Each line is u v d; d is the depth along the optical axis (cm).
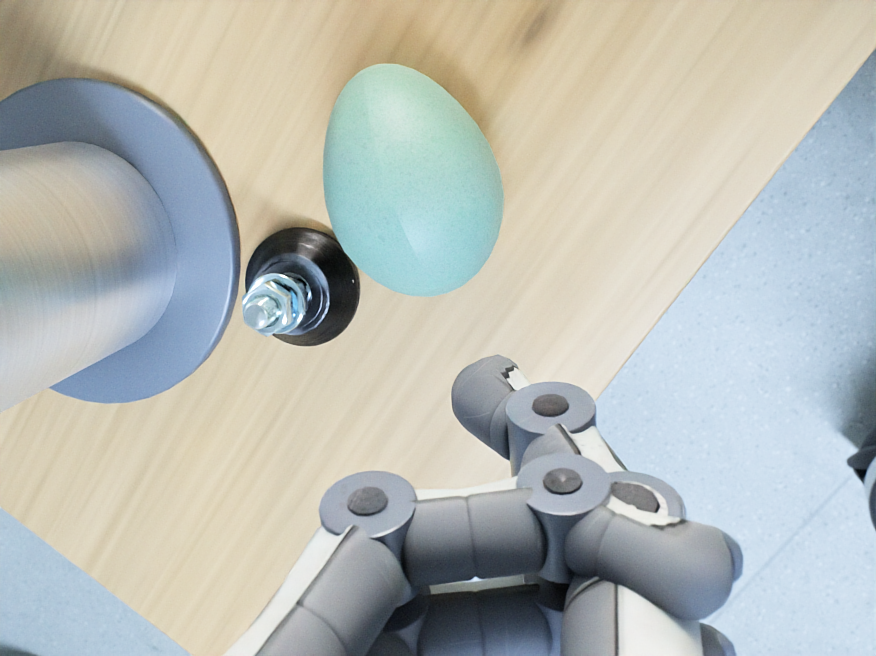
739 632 114.9
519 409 21.3
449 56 35.8
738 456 110.0
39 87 40.3
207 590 45.0
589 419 20.7
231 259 39.6
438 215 31.6
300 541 42.9
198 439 43.2
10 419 46.1
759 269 104.5
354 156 32.2
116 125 39.6
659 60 33.7
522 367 37.9
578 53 34.5
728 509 111.8
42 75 41.1
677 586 15.9
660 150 34.4
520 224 36.5
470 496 17.6
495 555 17.3
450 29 35.6
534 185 36.0
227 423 42.5
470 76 35.8
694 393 109.7
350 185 32.3
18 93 40.7
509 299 37.4
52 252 32.7
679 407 110.6
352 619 16.2
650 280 35.6
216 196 39.1
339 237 33.8
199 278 40.2
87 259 34.3
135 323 38.7
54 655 148.2
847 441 106.1
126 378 42.5
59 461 45.8
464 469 39.7
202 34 38.5
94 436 44.8
